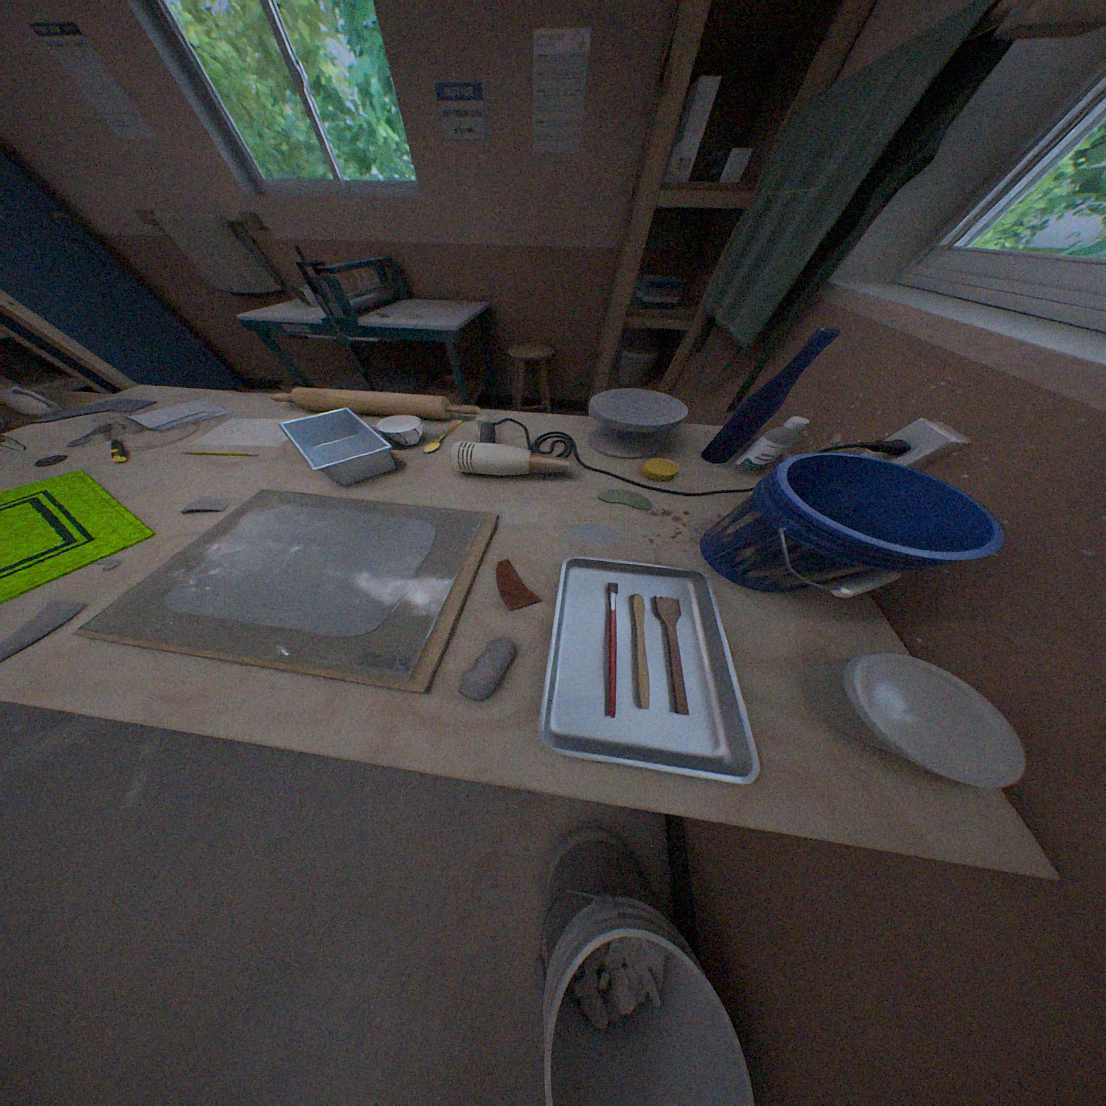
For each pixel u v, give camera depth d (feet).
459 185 4.338
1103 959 0.677
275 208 4.840
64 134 4.361
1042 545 0.867
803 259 1.748
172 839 2.431
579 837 2.384
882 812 0.798
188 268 5.855
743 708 0.887
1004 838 0.767
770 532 0.990
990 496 0.990
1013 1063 0.763
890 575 0.998
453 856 2.387
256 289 5.791
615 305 3.659
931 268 1.629
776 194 2.155
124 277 5.737
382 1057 1.816
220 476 1.762
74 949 2.065
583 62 3.328
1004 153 1.379
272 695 0.971
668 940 1.499
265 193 4.910
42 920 2.147
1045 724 0.807
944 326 1.208
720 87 3.366
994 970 0.816
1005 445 0.977
